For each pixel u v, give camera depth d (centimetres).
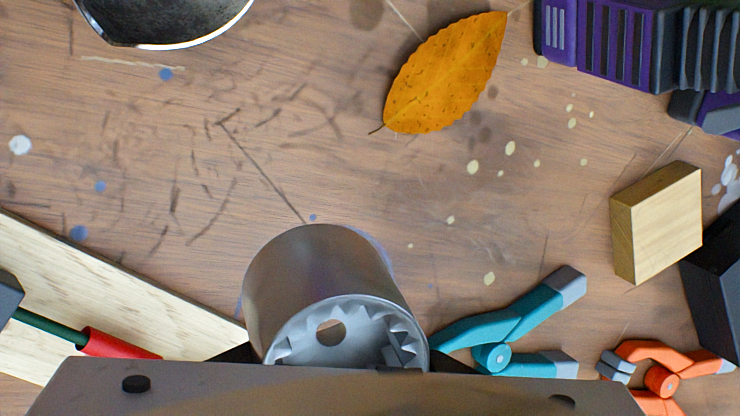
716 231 73.4
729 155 73.0
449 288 61.6
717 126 50.0
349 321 26.8
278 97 50.0
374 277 25.5
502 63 57.5
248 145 50.0
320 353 26.9
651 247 68.0
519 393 6.3
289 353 24.3
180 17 43.2
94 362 21.3
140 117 46.2
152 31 42.2
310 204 53.4
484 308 64.0
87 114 44.8
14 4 41.4
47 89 43.4
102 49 44.1
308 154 52.2
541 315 64.4
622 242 67.8
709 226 74.1
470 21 54.2
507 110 59.0
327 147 52.7
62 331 44.5
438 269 60.5
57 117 44.0
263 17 48.0
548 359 67.6
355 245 27.4
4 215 43.1
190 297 51.2
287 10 48.5
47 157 44.4
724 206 74.9
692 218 69.5
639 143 66.9
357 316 26.8
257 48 48.4
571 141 63.1
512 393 6.2
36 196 44.8
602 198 66.7
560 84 60.7
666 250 69.1
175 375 21.0
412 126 54.7
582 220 66.4
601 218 67.4
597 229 67.6
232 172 50.0
